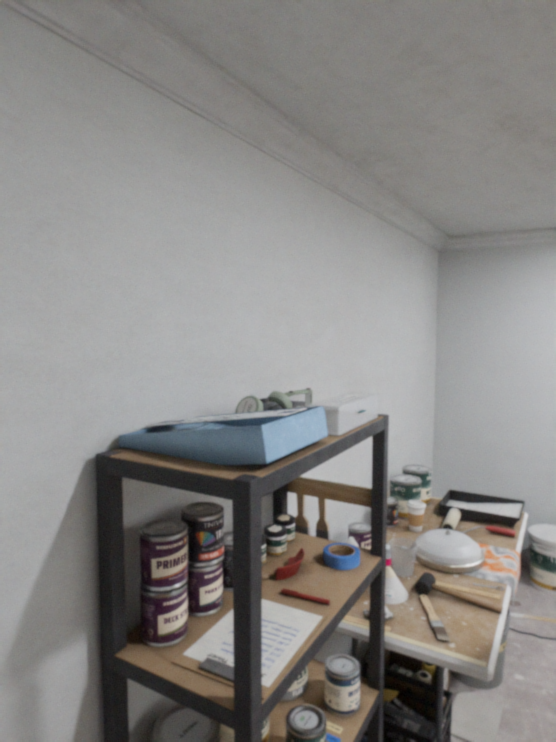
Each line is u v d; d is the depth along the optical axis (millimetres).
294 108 1548
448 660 1590
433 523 2667
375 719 1641
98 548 1141
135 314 1208
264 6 1054
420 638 1685
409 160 2033
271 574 1479
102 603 1120
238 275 1574
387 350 2901
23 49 938
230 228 1527
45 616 1030
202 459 1036
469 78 1360
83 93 1056
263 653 1117
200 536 1250
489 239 3652
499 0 1034
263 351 1722
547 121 1646
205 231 1424
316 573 1486
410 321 3293
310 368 2043
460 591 1984
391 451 3053
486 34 1155
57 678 1062
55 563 1045
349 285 2363
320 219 2064
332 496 1706
